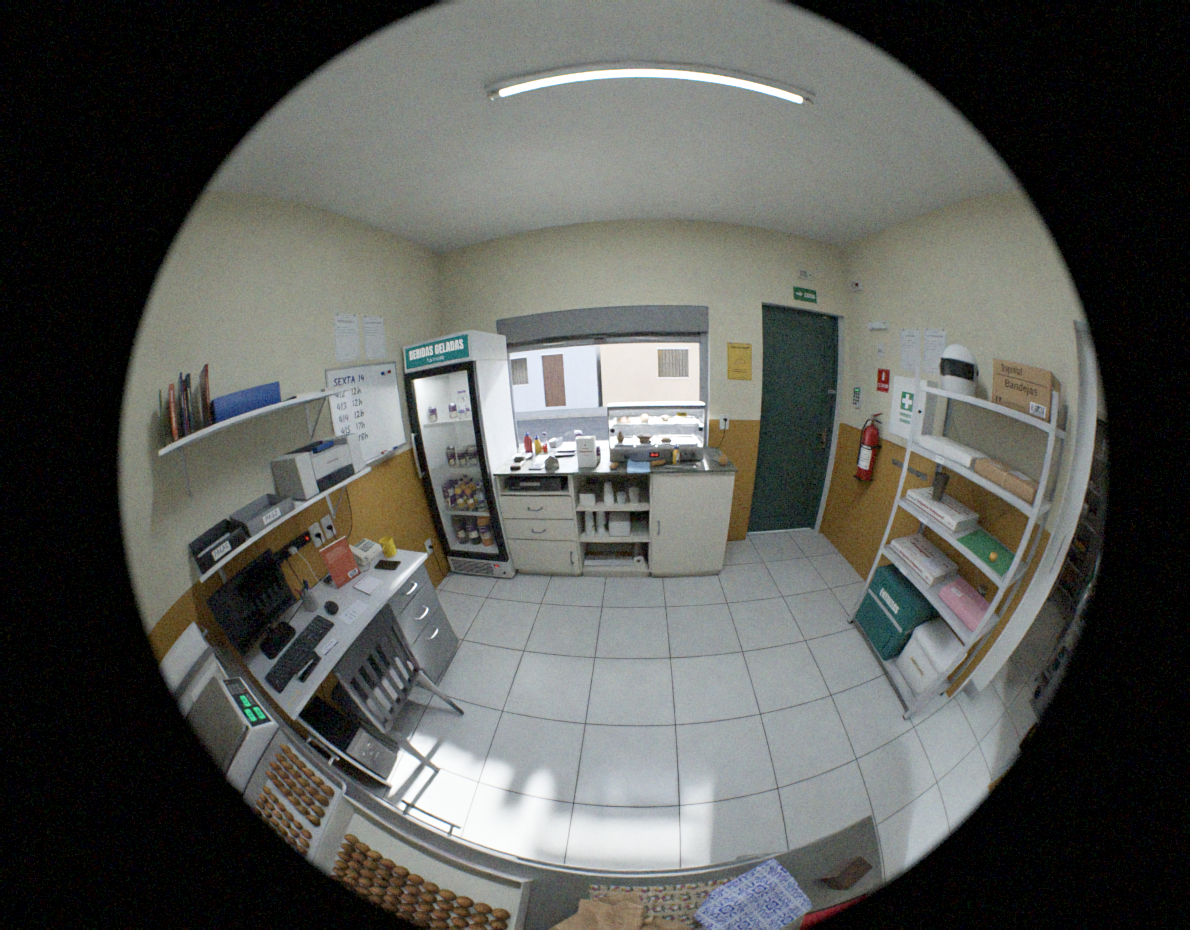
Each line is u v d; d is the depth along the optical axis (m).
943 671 0.594
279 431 0.826
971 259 0.486
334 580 0.967
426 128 0.515
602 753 0.998
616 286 2.044
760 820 0.538
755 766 0.819
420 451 1.943
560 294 2.086
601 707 1.257
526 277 2.045
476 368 1.781
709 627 1.749
